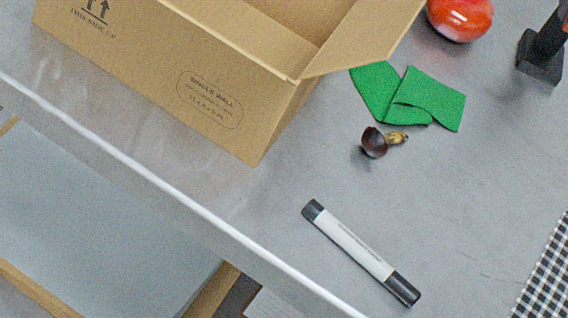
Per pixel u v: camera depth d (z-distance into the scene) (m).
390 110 1.016
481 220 0.954
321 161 0.975
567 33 1.077
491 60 1.120
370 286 0.882
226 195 0.930
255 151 0.941
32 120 0.996
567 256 0.934
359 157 0.987
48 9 1.013
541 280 0.909
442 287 0.892
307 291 0.880
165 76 0.961
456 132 1.032
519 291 0.900
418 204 0.956
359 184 0.963
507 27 1.167
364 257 0.886
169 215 0.944
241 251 0.907
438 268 0.906
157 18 0.923
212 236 0.921
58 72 1.001
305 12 1.064
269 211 0.924
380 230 0.928
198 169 0.946
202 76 0.929
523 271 0.917
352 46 0.851
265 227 0.911
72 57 1.018
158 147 0.956
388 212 0.944
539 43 1.113
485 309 0.880
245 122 0.927
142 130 0.968
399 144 1.007
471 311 0.877
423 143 1.013
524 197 0.983
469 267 0.912
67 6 0.992
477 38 1.110
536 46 1.120
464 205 0.964
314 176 0.961
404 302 0.868
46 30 1.034
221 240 0.916
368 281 0.885
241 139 0.944
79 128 0.960
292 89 0.867
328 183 0.958
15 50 1.012
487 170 1.001
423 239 0.927
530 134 1.048
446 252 0.920
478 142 1.027
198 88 0.942
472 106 1.063
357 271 0.891
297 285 0.884
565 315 0.883
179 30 0.914
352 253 0.893
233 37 1.069
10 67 0.996
